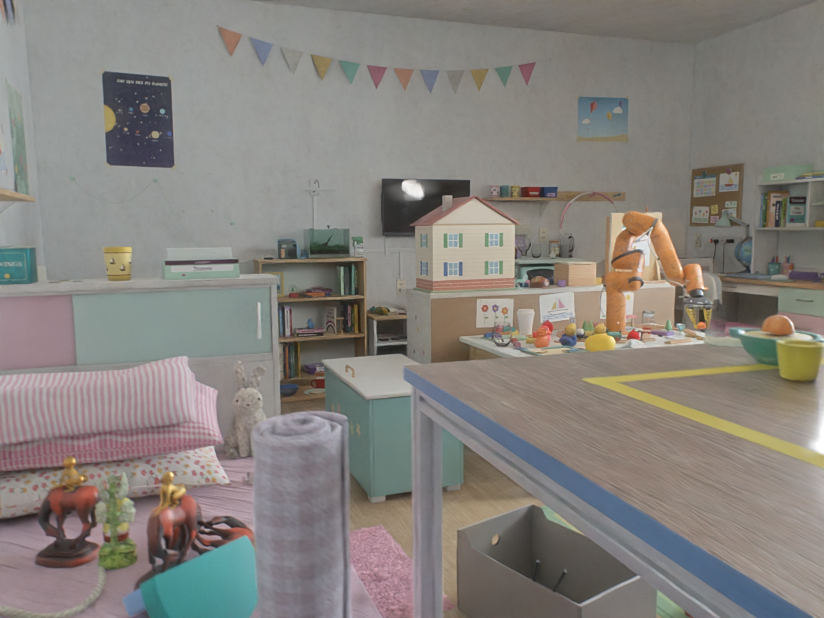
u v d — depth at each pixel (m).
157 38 4.589
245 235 4.916
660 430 0.751
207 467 1.475
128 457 1.408
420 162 5.305
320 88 4.985
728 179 5.745
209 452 1.562
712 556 0.470
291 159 4.969
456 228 3.443
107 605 1.061
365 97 5.104
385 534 2.537
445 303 3.439
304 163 5.003
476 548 2.060
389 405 2.799
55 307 1.692
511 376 1.026
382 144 5.187
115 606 1.058
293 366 4.879
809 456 0.666
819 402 0.867
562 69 5.635
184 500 1.139
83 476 1.201
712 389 0.937
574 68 5.671
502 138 5.519
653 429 0.755
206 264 1.808
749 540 0.491
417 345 3.614
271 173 4.931
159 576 0.913
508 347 3.139
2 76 3.592
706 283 4.809
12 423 1.305
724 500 0.561
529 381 0.992
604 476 0.615
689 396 0.899
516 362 1.131
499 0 4.802
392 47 5.133
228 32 4.721
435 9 4.978
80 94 4.472
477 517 2.686
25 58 4.291
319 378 4.823
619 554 0.588
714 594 0.484
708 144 5.952
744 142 5.596
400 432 2.829
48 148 4.444
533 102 5.578
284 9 4.843
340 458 0.824
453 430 0.941
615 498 0.572
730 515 0.533
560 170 5.731
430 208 5.244
